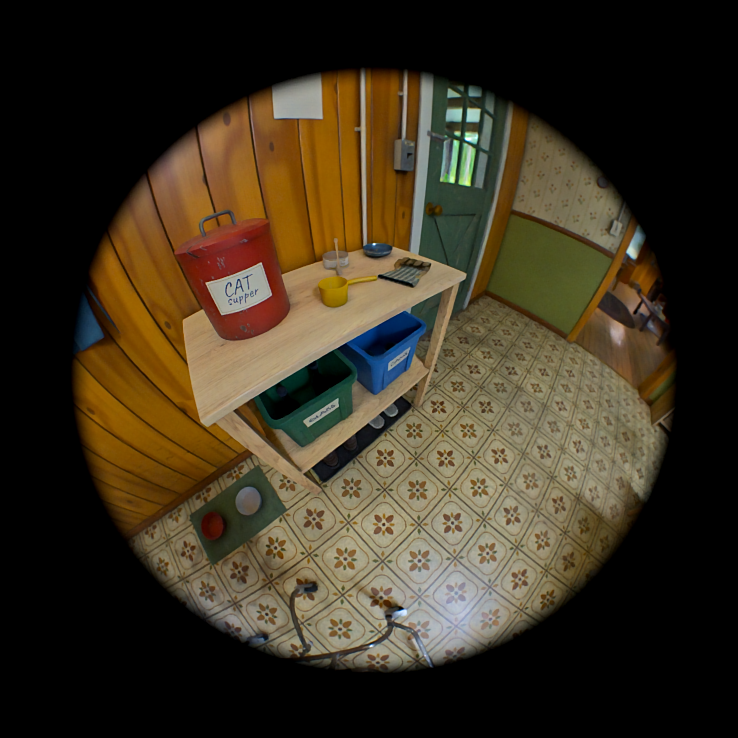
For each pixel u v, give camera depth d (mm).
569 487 850
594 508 735
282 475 956
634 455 878
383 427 1142
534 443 1052
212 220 394
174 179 264
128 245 270
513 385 1342
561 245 1334
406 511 859
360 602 595
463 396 1286
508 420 1162
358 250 755
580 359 1536
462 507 858
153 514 663
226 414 305
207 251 253
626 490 739
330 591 622
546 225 1332
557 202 1146
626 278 3738
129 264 295
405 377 939
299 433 633
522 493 872
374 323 449
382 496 907
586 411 1170
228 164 328
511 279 1887
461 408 1227
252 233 287
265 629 463
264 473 955
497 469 970
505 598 548
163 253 350
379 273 602
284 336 404
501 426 1138
